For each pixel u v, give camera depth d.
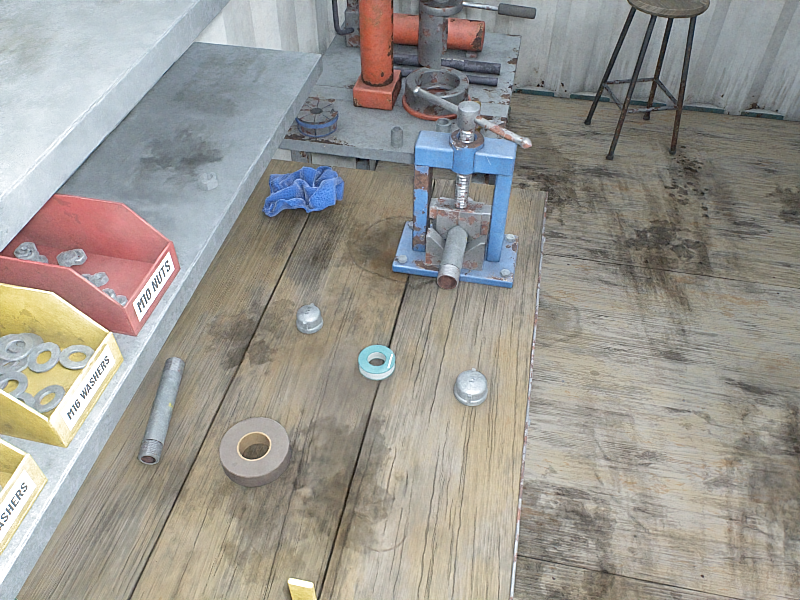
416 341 1.039
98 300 0.669
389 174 1.341
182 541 0.819
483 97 1.744
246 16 1.472
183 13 0.676
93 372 0.628
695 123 3.158
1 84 0.576
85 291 0.664
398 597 0.773
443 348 1.029
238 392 0.972
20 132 0.524
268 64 1.107
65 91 0.568
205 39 1.278
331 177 1.279
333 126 1.618
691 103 3.236
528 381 0.988
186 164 0.911
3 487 0.576
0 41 0.632
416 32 1.877
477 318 1.072
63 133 0.525
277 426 0.903
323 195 1.211
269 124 0.981
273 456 0.871
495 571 0.794
